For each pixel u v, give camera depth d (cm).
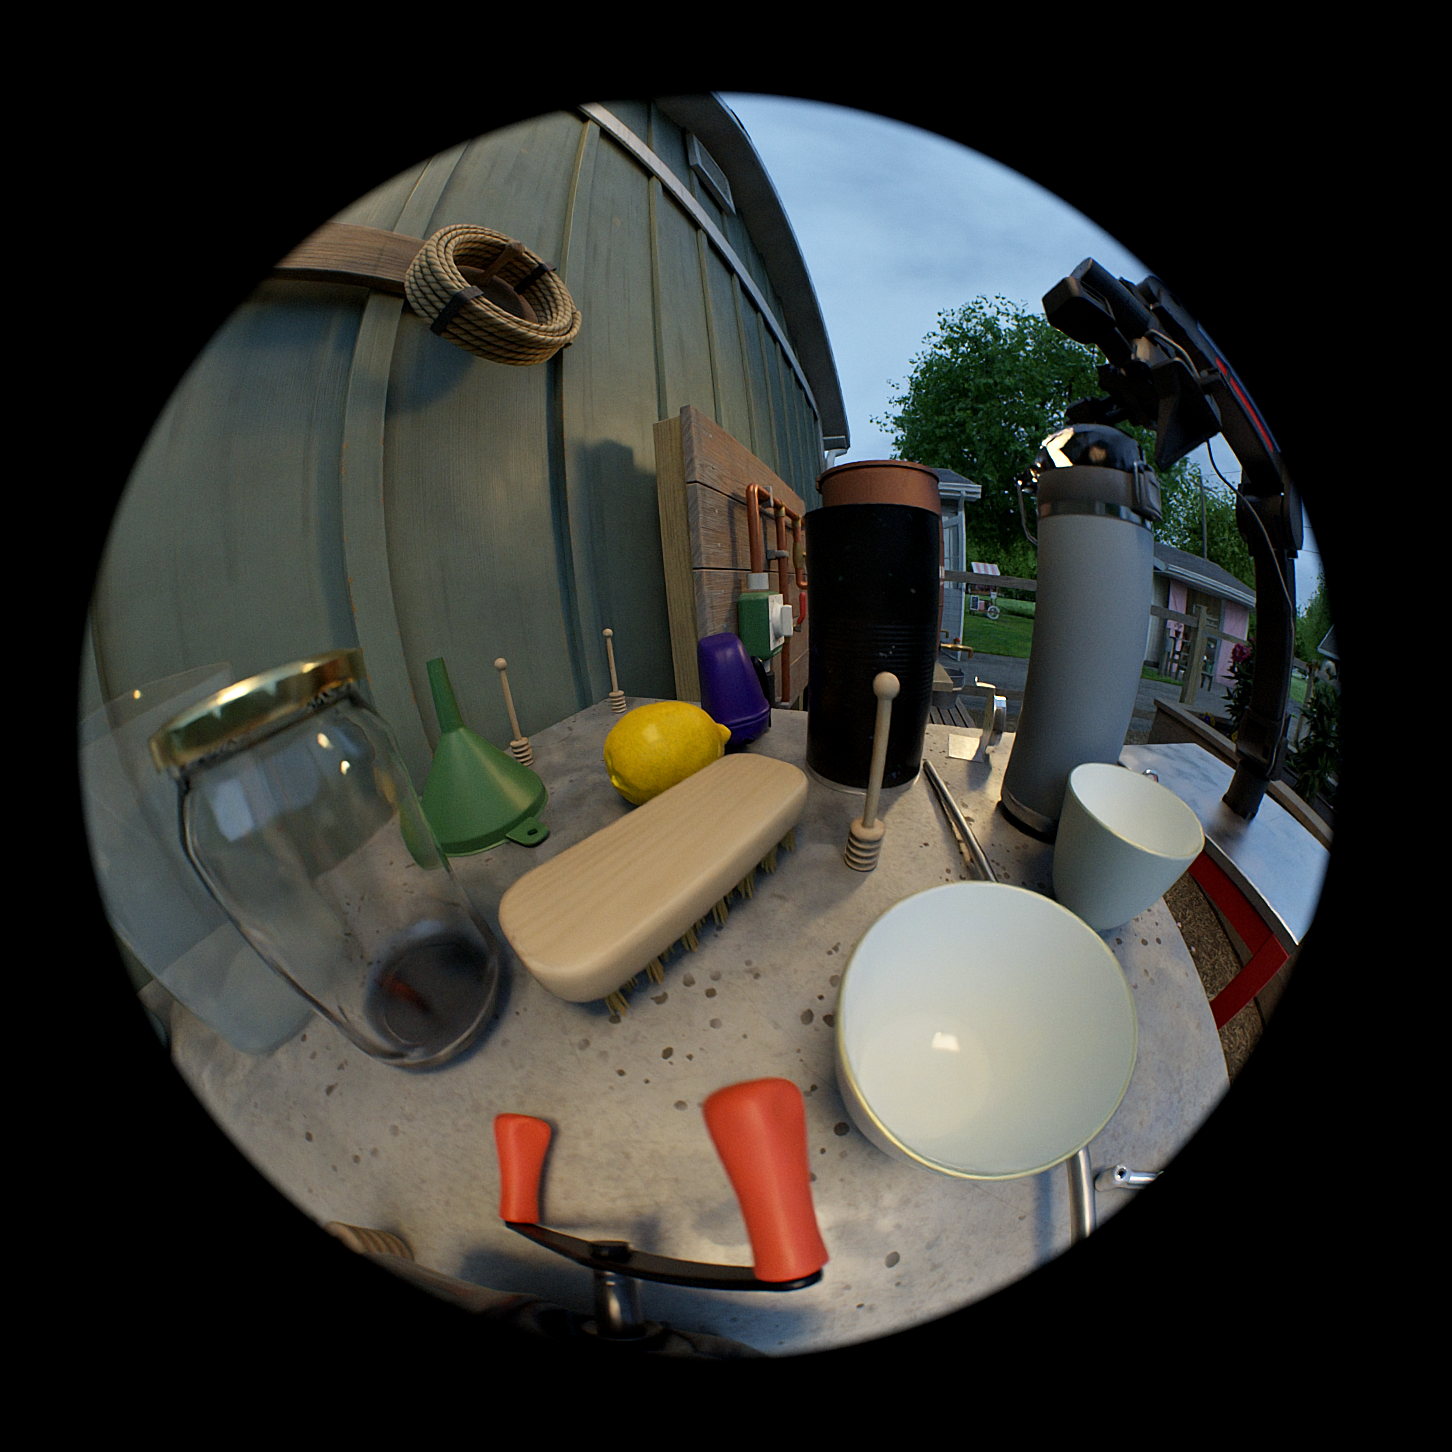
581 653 50.6
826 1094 7.9
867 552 19.0
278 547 13.8
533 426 34.8
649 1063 9.6
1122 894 7.7
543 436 36.7
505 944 14.6
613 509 52.5
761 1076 9.0
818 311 123.4
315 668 5.7
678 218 37.3
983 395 675.2
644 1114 7.7
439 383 21.4
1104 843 8.5
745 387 93.4
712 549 54.2
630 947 10.4
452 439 26.0
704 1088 8.7
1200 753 24.6
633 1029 11.0
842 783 25.6
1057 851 12.0
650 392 53.4
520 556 39.0
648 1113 7.7
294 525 14.6
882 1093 7.0
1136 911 7.3
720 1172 5.7
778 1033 10.5
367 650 23.2
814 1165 5.5
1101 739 12.9
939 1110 5.8
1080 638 12.7
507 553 37.2
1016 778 18.6
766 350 104.7
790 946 14.4
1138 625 10.1
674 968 13.8
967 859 17.3
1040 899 7.1
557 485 41.4
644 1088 8.7
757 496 58.5
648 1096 8.4
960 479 412.2
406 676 27.3
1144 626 10.0
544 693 46.3
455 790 21.5
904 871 17.6
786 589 81.4
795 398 152.2
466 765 22.4
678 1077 9.1
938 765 27.7
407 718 27.8
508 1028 10.3
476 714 37.0
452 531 30.0
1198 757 24.0
